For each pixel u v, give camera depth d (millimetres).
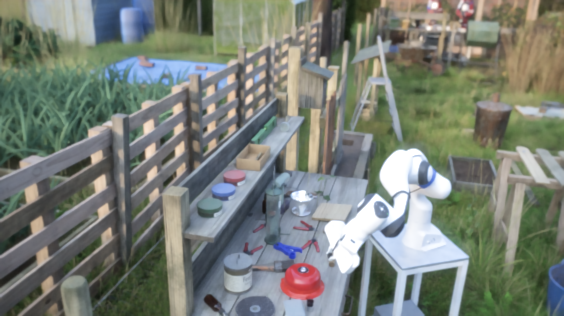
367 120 6545
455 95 8369
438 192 2287
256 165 2125
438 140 5944
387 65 10337
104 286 3166
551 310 2824
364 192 2824
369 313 2931
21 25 9798
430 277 3447
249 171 2127
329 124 3611
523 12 12975
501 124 5727
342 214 2485
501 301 3070
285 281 1933
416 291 2854
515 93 9001
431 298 3104
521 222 3851
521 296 3139
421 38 11941
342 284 1987
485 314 3012
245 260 1912
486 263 3408
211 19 14508
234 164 2196
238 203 1835
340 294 1926
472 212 4016
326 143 3578
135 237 3835
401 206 1823
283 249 2186
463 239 3845
